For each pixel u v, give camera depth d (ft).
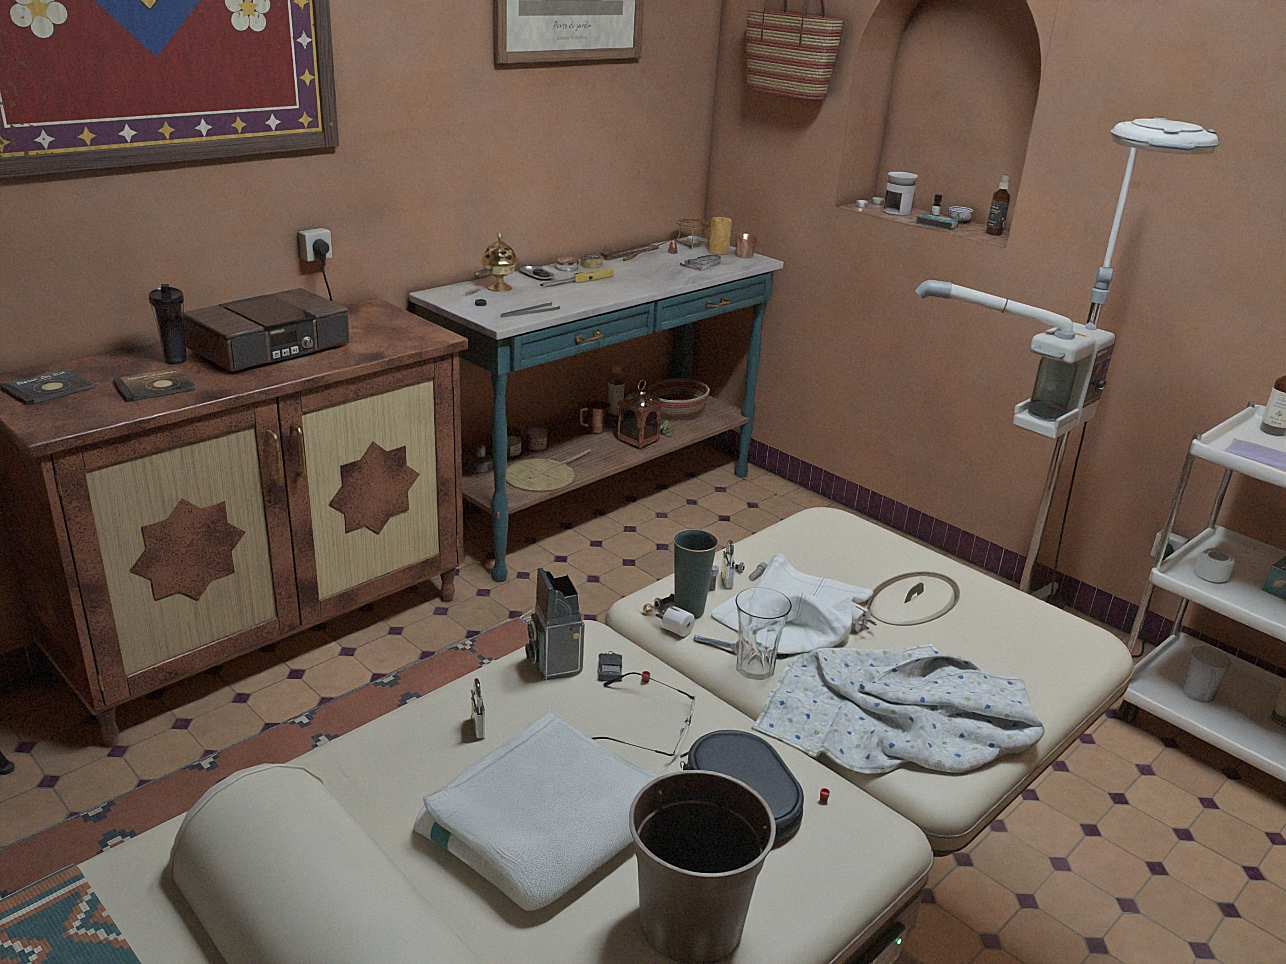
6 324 7.787
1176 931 7.203
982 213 10.961
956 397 10.961
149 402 7.548
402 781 4.739
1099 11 8.956
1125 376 9.670
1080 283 9.720
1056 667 5.764
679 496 12.399
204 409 7.611
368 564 9.276
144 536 7.707
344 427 8.592
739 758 4.811
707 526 11.810
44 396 7.465
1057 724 5.364
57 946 3.896
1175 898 7.458
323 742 8.367
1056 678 5.676
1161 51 8.709
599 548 11.256
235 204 8.658
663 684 5.451
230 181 8.562
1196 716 8.785
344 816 4.189
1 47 7.126
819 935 4.135
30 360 7.990
